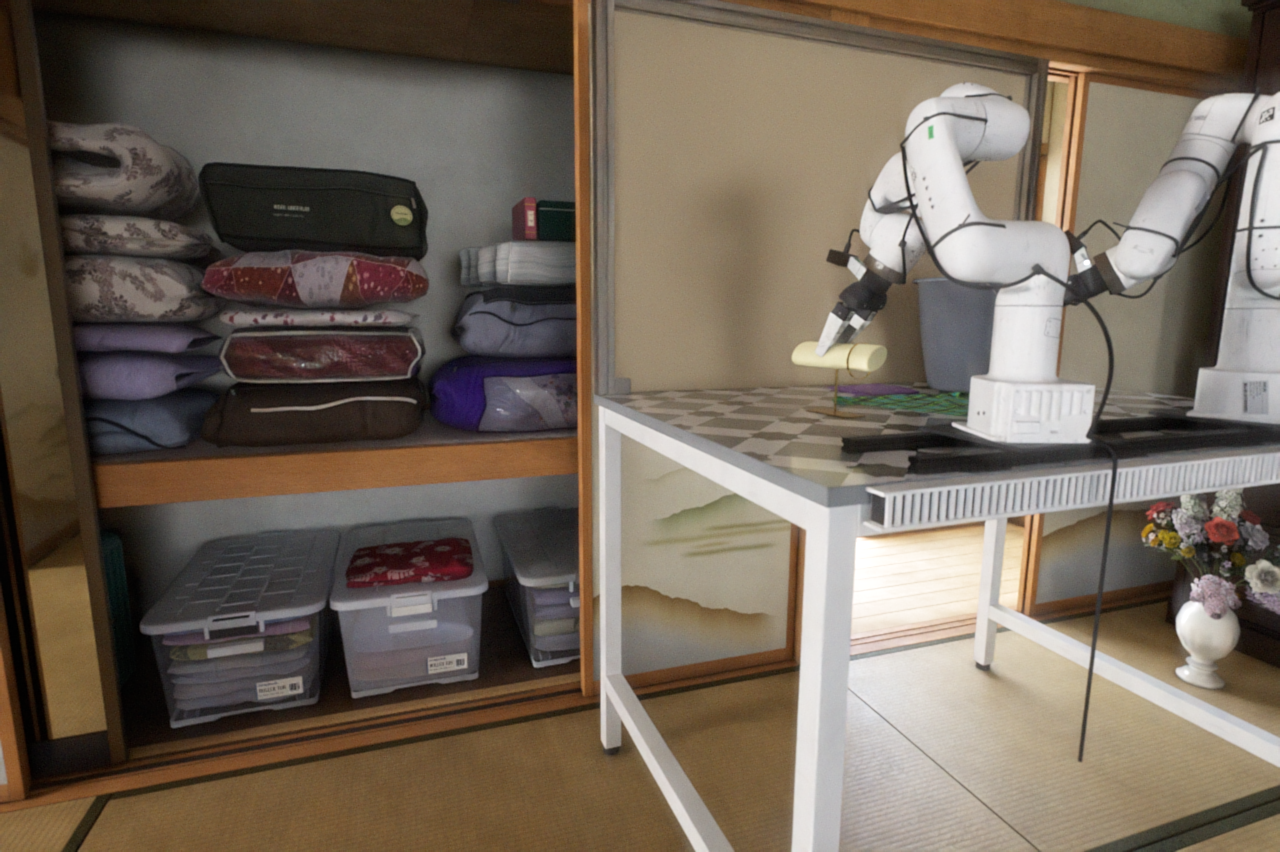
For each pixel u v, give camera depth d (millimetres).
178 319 1732
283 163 2305
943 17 1939
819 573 784
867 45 1676
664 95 1557
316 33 2190
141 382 1652
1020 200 1939
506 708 1925
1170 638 2356
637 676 2023
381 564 2023
